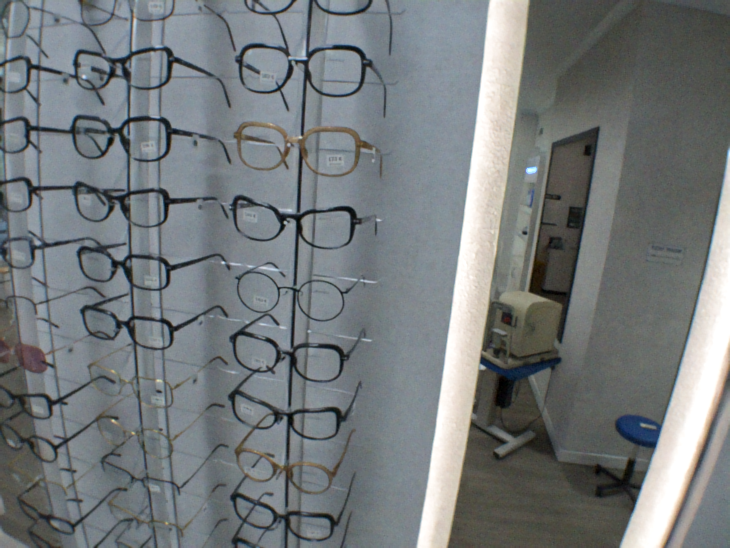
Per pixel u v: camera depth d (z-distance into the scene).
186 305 0.672
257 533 0.746
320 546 0.727
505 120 0.621
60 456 0.803
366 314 0.623
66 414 0.773
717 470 0.579
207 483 0.742
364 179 0.584
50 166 0.668
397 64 0.546
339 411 0.482
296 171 0.451
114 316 0.504
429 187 0.571
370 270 0.609
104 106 0.629
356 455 0.675
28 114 0.656
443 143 0.557
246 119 0.595
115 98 0.623
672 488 0.689
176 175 0.630
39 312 0.734
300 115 0.438
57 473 0.642
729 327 0.621
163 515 0.606
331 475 0.498
